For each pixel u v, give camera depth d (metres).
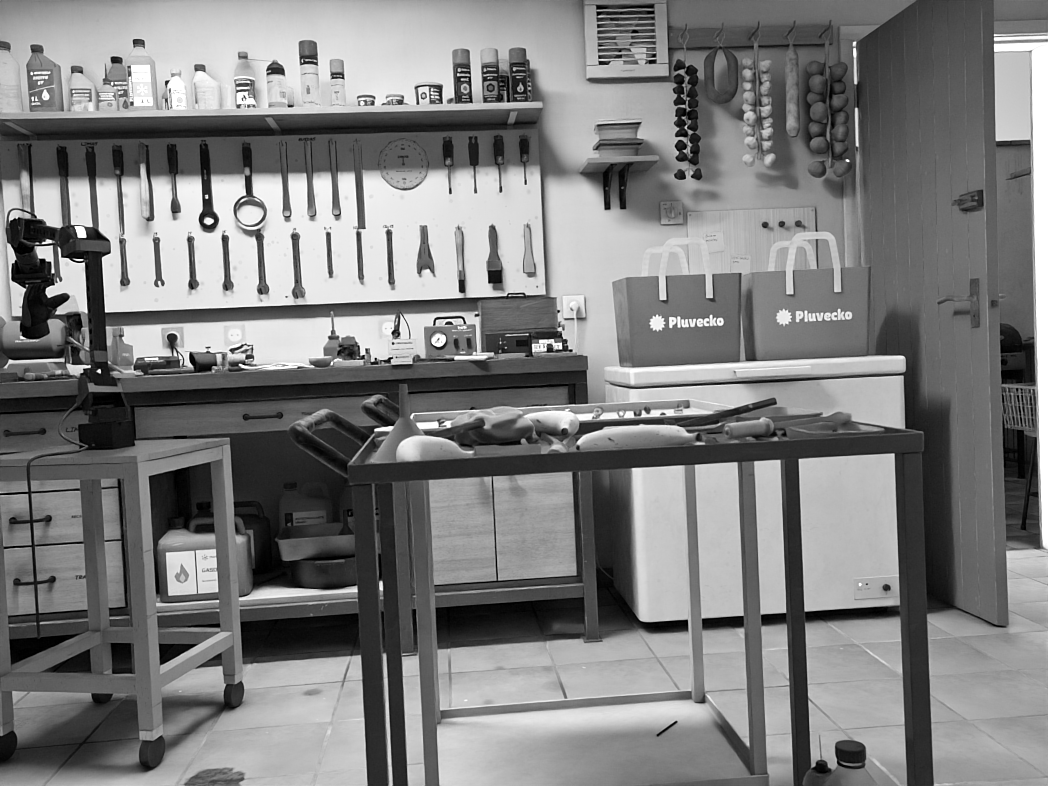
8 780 2.269
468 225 3.625
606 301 3.723
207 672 2.969
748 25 3.730
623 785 1.795
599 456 1.199
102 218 3.511
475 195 3.623
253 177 3.551
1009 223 6.456
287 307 3.620
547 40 3.666
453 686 2.733
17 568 2.947
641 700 2.197
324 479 3.656
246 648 3.195
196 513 3.400
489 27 3.645
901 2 3.778
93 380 2.473
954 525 3.248
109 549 2.968
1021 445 5.981
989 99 2.980
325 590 3.086
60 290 3.508
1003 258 6.462
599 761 1.902
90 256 2.471
